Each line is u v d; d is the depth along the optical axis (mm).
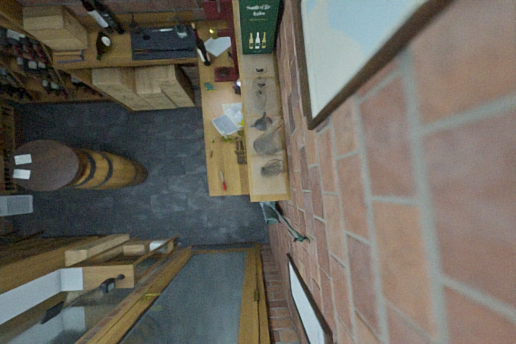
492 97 104
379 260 216
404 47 154
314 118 335
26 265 1381
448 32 123
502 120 101
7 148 2048
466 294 130
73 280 1288
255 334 819
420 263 162
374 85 198
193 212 2166
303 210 542
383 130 190
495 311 113
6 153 2057
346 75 234
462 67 117
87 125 2209
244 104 693
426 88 141
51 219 2161
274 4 510
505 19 96
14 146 2101
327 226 364
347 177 270
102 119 2213
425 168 148
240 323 891
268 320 937
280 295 1142
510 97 99
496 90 102
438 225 142
